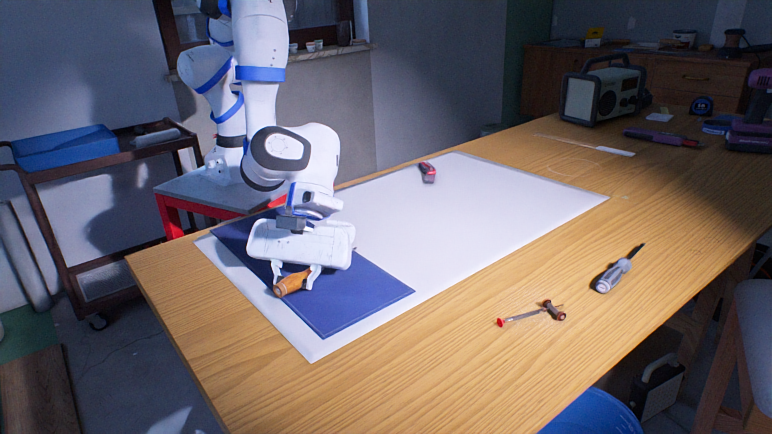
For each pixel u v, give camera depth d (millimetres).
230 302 905
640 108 1797
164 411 1661
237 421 658
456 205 1217
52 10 1997
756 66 2747
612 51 3235
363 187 1356
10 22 1930
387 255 1021
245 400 690
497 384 689
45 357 1921
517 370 711
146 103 2324
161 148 1962
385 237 1091
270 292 925
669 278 891
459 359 738
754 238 997
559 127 1746
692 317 1509
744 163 1351
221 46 1246
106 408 1688
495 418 637
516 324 802
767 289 1047
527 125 1791
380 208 1228
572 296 860
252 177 975
